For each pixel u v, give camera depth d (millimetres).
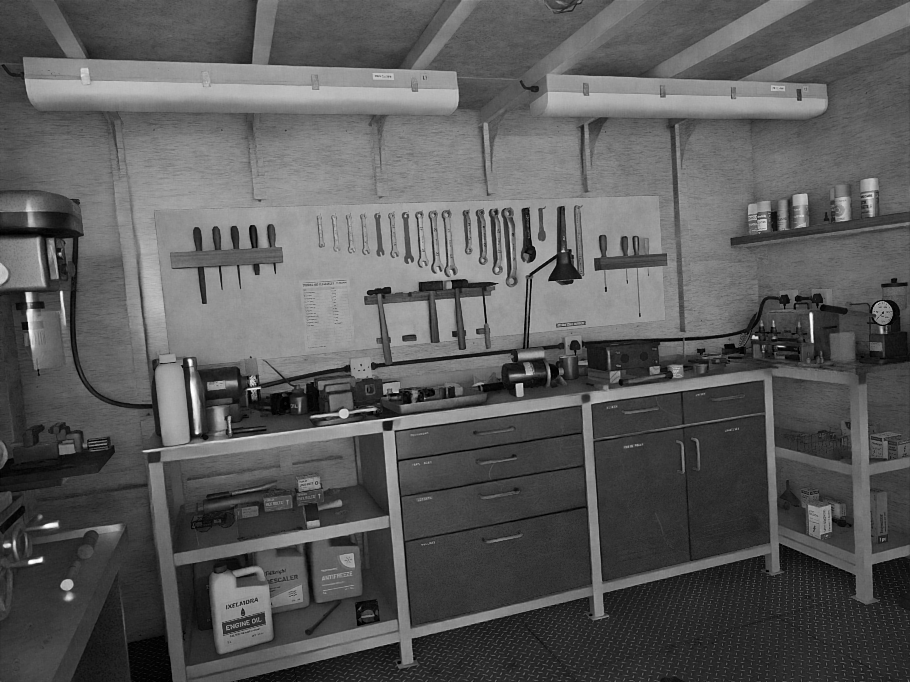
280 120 2802
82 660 1441
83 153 2579
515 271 3106
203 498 2777
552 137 3197
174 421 2090
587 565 2593
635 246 3292
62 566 1288
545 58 2446
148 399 2690
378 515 2476
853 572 2625
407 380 2995
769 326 3207
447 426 2386
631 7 1932
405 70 2228
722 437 2766
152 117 2649
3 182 2501
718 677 2173
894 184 2836
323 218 2855
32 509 2529
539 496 2514
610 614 2642
